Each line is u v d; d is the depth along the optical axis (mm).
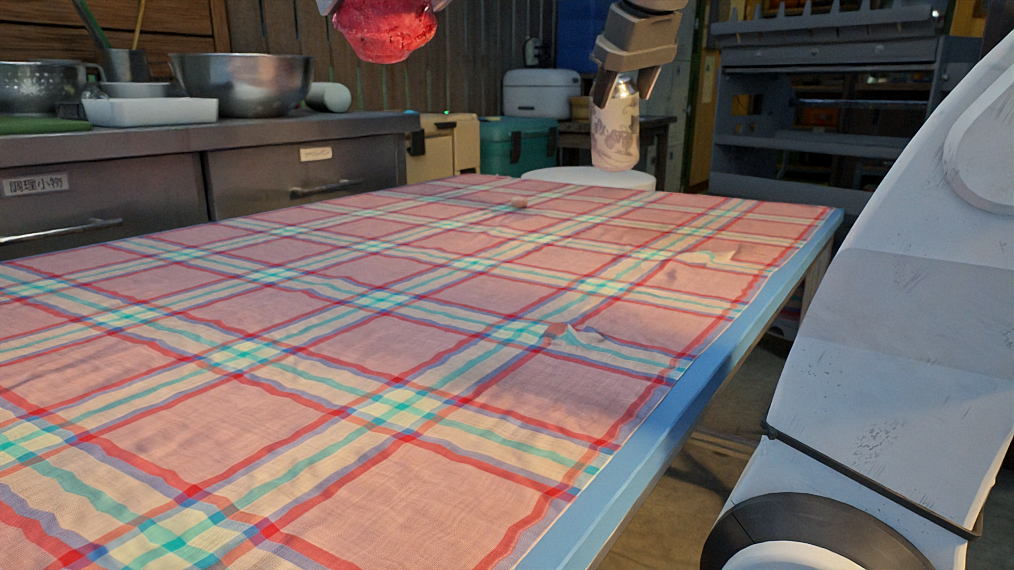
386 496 367
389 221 1066
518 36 3132
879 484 384
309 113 1496
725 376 565
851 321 364
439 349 565
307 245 913
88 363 531
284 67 1243
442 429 437
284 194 1293
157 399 476
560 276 768
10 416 453
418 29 388
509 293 714
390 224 1045
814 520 394
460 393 486
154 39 1672
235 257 850
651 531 1433
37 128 915
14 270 788
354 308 665
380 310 659
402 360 543
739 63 2144
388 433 432
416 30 387
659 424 447
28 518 350
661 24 809
